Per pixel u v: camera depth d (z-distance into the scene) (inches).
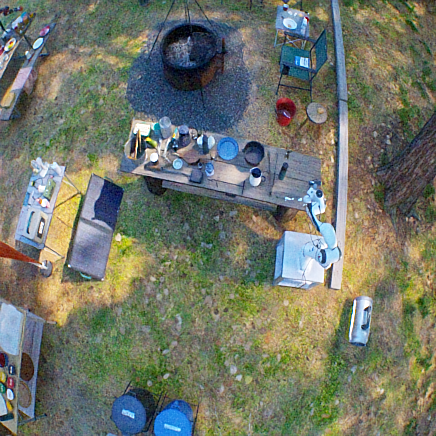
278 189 123.66
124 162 126.06
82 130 165.22
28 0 207.16
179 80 164.13
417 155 123.52
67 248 147.67
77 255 136.02
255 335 138.75
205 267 146.50
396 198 146.50
